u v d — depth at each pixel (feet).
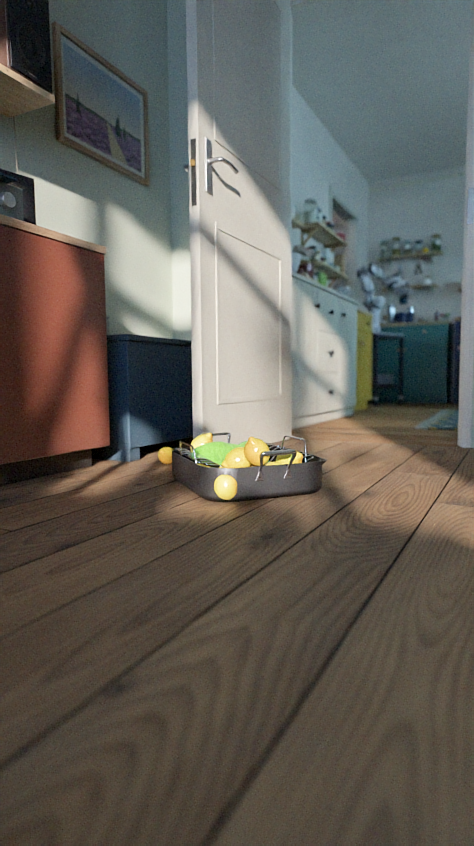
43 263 5.067
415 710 1.592
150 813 1.225
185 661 1.872
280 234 7.947
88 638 2.044
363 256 20.542
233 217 6.649
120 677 1.799
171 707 1.613
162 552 3.040
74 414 5.479
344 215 18.989
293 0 8.130
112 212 7.974
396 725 1.525
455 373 18.388
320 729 1.509
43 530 3.507
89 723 1.543
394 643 1.989
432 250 19.536
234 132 6.604
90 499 4.387
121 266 8.189
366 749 1.428
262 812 1.226
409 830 1.176
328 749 1.429
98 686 1.727
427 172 19.813
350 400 13.237
